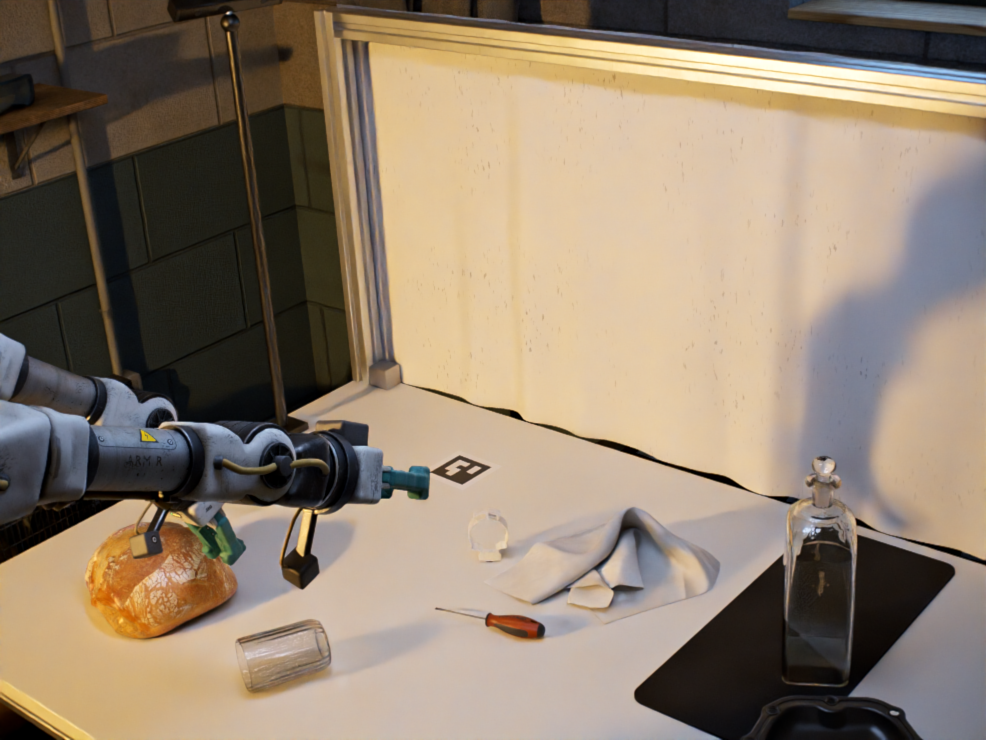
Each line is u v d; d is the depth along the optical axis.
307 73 3.243
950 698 1.587
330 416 2.329
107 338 3.042
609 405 2.171
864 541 1.887
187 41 3.063
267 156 3.324
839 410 1.896
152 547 1.453
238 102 2.055
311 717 1.623
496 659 1.704
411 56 2.156
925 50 2.325
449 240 2.254
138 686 1.693
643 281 2.041
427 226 2.269
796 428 1.964
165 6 2.996
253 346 3.424
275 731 1.603
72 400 1.364
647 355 2.085
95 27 2.869
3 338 1.290
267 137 3.311
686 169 1.915
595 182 2.024
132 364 3.139
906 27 2.318
